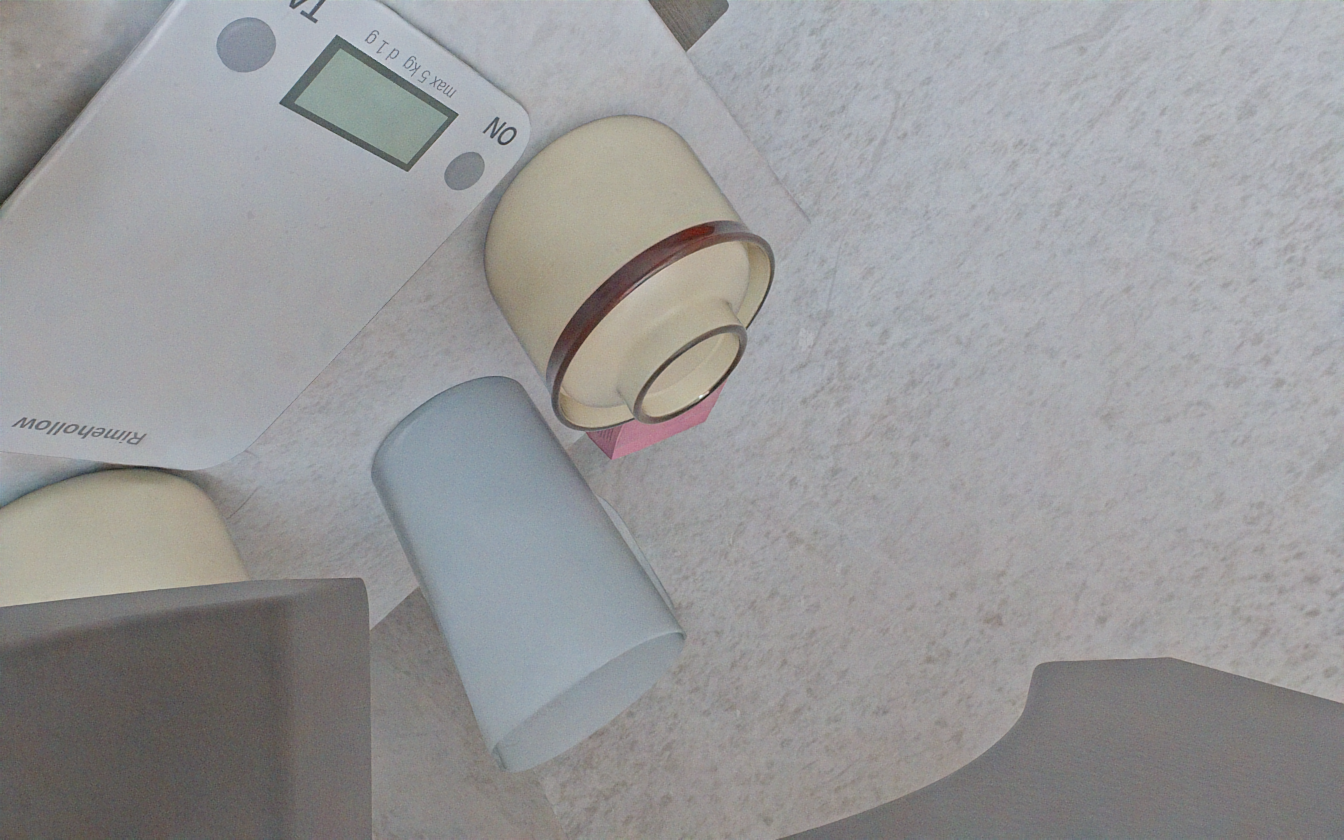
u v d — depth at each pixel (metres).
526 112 0.477
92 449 0.481
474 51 0.462
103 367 0.448
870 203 0.922
